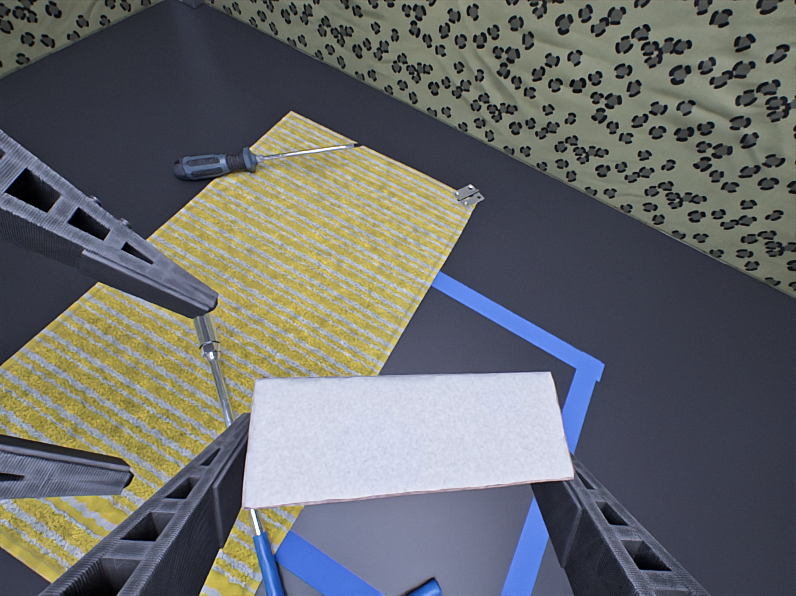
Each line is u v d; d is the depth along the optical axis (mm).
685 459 439
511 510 391
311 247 502
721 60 418
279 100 631
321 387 81
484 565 366
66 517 338
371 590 345
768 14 375
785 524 419
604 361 484
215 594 327
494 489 398
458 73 580
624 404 460
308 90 652
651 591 61
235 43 685
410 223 541
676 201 557
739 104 438
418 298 487
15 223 69
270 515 358
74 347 406
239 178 539
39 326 415
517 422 85
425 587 343
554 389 91
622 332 508
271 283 470
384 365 444
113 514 344
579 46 475
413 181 580
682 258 583
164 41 663
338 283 482
